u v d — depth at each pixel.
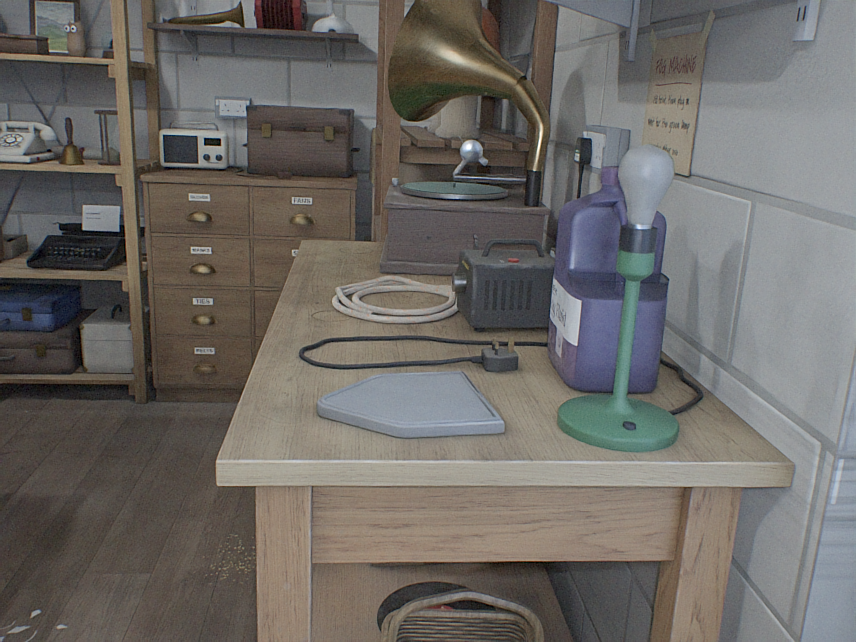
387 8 1.938
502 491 0.915
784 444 0.901
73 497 2.451
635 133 1.407
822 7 0.847
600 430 0.894
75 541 2.219
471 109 2.159
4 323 3.097
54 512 2.363
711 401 1.043
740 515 1.000
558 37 1.969
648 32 1.358
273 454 0.836
